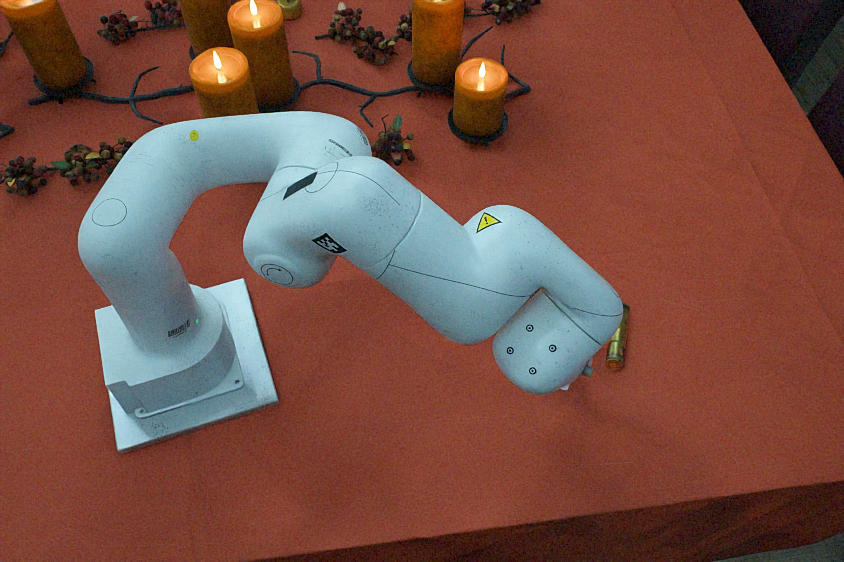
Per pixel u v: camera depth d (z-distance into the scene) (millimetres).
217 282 1023
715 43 1305
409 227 579
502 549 912
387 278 600
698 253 1056
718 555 1084
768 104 1221
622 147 1167
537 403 927
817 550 1575
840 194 1115
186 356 860
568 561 992
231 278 1027
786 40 1384
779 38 1396
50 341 971
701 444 899
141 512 849
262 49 1076
